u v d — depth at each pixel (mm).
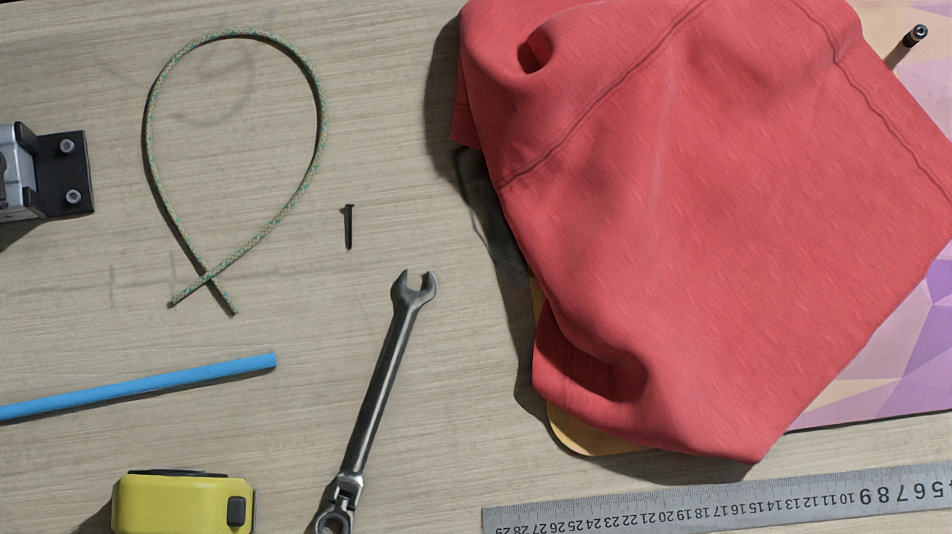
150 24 1080
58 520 1064
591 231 1036
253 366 1061
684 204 1055
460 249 1072
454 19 1080
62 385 1068
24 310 1071
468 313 1070
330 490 1057
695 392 1040
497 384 1068
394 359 1064
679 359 1035
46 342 1070
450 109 1077
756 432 1051
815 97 1067
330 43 1079
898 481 1063
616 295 1030
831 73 1068
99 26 1080
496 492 1064
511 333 1069
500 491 1064
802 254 1064
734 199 1057
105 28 1080
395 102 1077
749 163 1058
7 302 1071
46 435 1067
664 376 1026
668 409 1031
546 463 1065
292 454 1066
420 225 1073
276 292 1071
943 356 1065
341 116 1077
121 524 999
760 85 1052
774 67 1048
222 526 1004
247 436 1066
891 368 1064
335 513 1057
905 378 1064
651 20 1034
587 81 1029
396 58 1079
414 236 1073
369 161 1075
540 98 1022
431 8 1080
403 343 1064
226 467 1065
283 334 1070
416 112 1077
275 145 1076
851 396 1064
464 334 1069
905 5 1076
